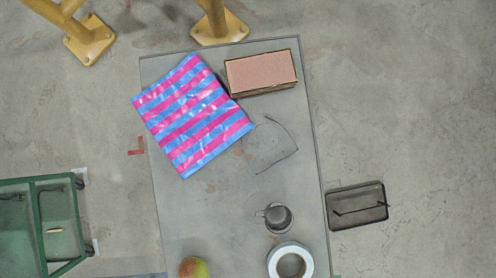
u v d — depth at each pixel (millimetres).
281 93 952
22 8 1838
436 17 1836
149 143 944
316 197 937
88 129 1798
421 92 1811
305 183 939
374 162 1789
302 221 933
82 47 1790
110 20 1832
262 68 882
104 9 1836
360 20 1833
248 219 933
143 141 1794
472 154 1792
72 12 1463
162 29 1828
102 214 1772
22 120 1800
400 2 1840
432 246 1763
